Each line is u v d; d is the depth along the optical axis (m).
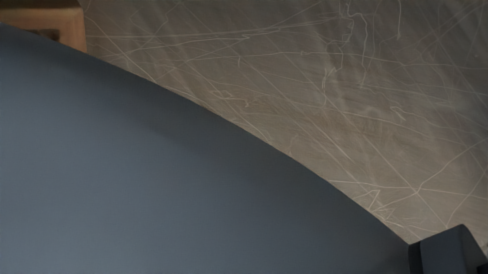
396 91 0.396
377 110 0.403
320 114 0.403
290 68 0.384
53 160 0.126
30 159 0.125
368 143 0.417
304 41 0.375
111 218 0.126
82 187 0.126
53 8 0.307
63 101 0.132
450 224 0.459
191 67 0.381
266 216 0.137
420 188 0.439
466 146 0.421
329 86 0.392
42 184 0.125
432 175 0.433
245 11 0.363
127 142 0.132
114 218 0.127
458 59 0.385
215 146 0.141
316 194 0.148
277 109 0.400
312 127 0.408
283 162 0.151
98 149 0.130
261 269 0.133
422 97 0.399
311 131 0.410
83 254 0.124
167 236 0.129
